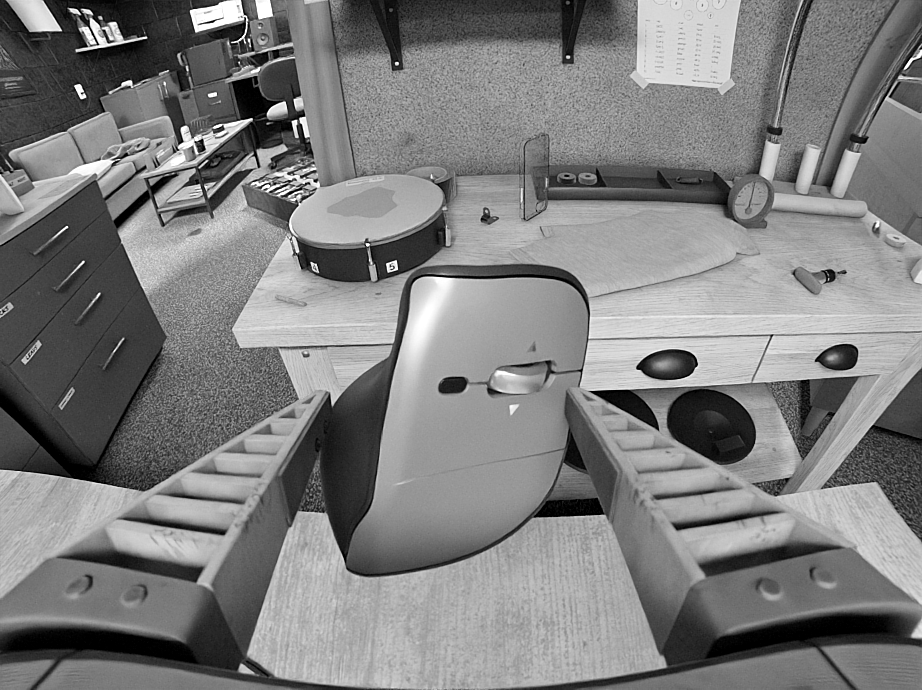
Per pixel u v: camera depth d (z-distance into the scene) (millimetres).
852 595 60
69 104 3100
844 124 846
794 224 814
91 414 1394
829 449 901
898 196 916
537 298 137
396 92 911
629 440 124
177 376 1792
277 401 1659
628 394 1255
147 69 3887
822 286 657
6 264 1052
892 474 1188
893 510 430
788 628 59
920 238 840
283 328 666
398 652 394
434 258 767
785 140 899
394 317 661
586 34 808
